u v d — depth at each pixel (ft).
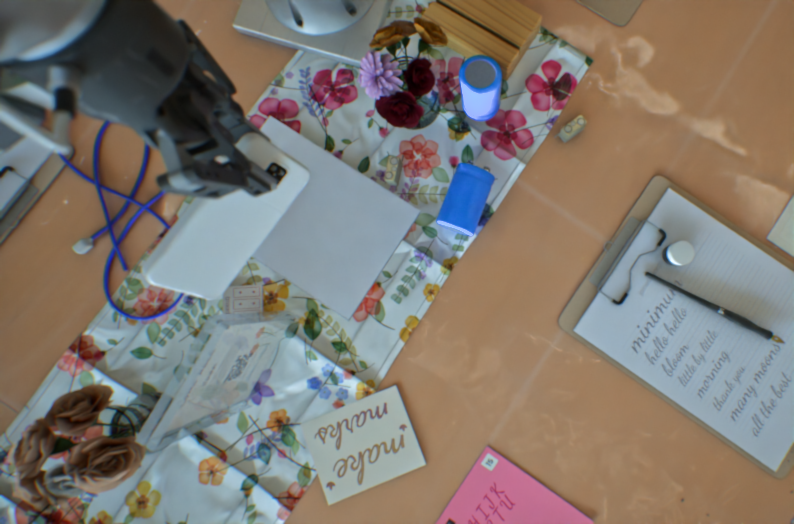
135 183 2.054
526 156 2.073
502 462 1.922
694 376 1.953
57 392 1.942
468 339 1.984
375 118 2.092
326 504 1.902
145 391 1.946
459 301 2.003
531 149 2.077
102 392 1.595
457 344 1.981
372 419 1.934
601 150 2.085
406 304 1.994
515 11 2.014
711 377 1.953
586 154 2.083
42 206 2.040
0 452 1.913
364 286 1.989
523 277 2.017
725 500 1.914
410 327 1.982
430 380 1.963
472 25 2.007
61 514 1.888
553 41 2.139
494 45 1.996
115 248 1.993
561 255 2.029
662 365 1.958
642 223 2.024
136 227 2.031
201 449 1.920
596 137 2.092
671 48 2.145
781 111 2.113
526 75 2.120
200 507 1.894
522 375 1.968
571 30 2.152
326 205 2.028
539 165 2.075
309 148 2.057
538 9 2.163
